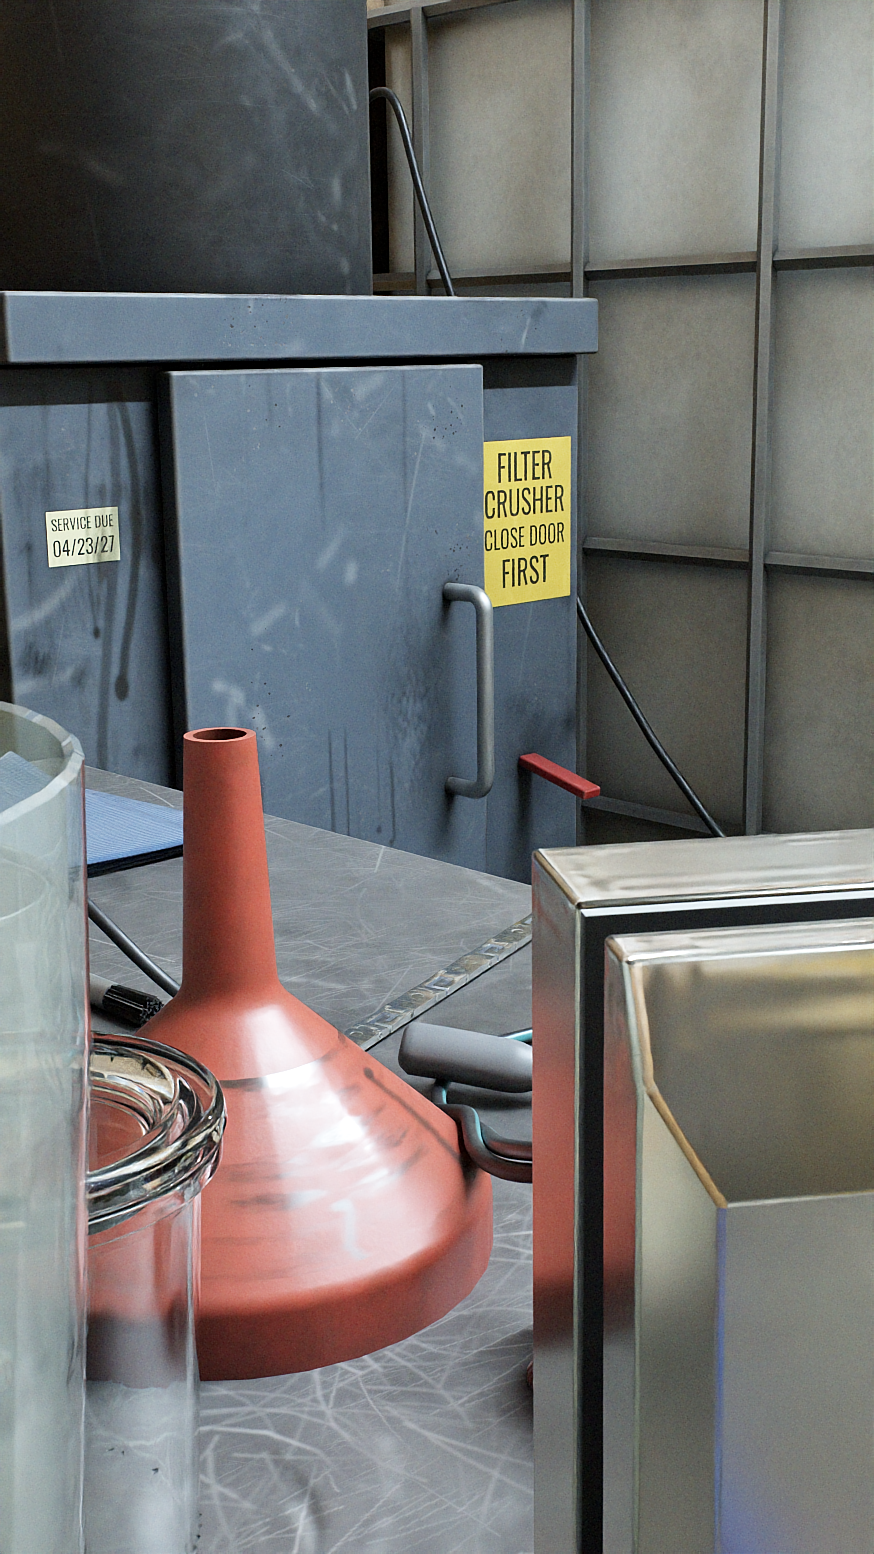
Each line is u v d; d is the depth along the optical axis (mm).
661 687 1568
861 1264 174
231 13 1128
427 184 1647
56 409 1052
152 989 601
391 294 1738
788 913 194
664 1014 173
